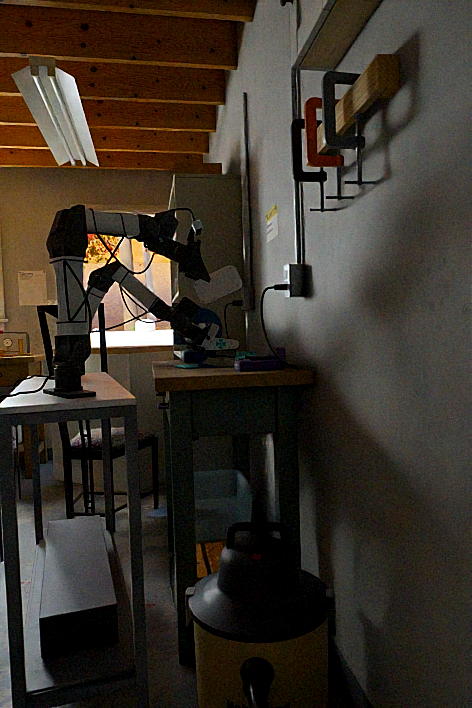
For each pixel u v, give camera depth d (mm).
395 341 1048
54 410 1129
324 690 1225
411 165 958
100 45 2459
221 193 2531
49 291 4214
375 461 1165
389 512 1105
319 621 1174
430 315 914
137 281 1842
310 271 1569
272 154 1964
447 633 901
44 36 2414
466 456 826
